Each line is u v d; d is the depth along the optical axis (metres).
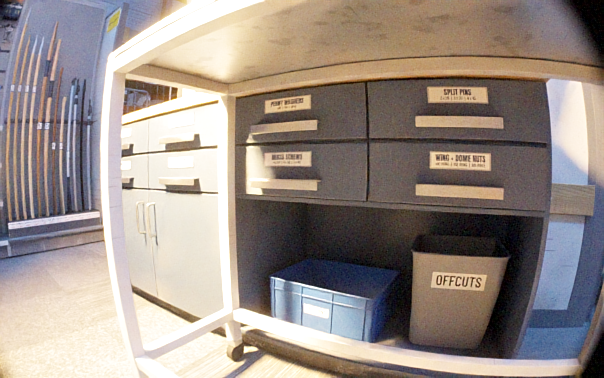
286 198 0.846
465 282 0.735
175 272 1.112
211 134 0.951
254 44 0.545
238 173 0.904
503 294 0.831
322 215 1.350
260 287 1.102
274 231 1.167
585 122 0.729
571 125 0.771
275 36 0.508
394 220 1.185
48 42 1.950
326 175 0.760
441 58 0.536
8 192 1.708
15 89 1.760
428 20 0.392
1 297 1.002
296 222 1.310
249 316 0.864
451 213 1.061
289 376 0.843
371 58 0.607
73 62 2.255
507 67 0.461
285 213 1.230
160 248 1.150
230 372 0.852
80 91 2.393
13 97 1.758
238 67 0.687
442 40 0.459
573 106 0.754
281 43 0.543
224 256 0.888
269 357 0.953
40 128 1.947
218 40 0.514
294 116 0.793
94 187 2.626
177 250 1.090
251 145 0.894
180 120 1.026
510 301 0.708
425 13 0.371
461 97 0.570
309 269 1.286
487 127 0.527
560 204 0.813
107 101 0.535
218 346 1.008
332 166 0.750
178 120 1.032
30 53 1.810
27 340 0.755
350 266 1.190
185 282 1.085
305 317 0.983
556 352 0.667
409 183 0.655
